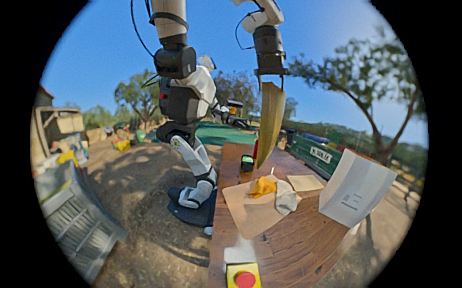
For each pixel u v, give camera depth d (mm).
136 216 354
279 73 165
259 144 287
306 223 140
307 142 917
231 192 341
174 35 72
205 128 7417
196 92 304
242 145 1036
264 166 577
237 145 1022
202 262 213
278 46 103
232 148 908
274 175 468
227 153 771
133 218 308
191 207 586
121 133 1959
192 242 378
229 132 6052
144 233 248
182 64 159
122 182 625
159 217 502
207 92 351
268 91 241
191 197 597
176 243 318
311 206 201
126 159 1222
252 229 174
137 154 1614
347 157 132
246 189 360
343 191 98
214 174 583
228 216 227
